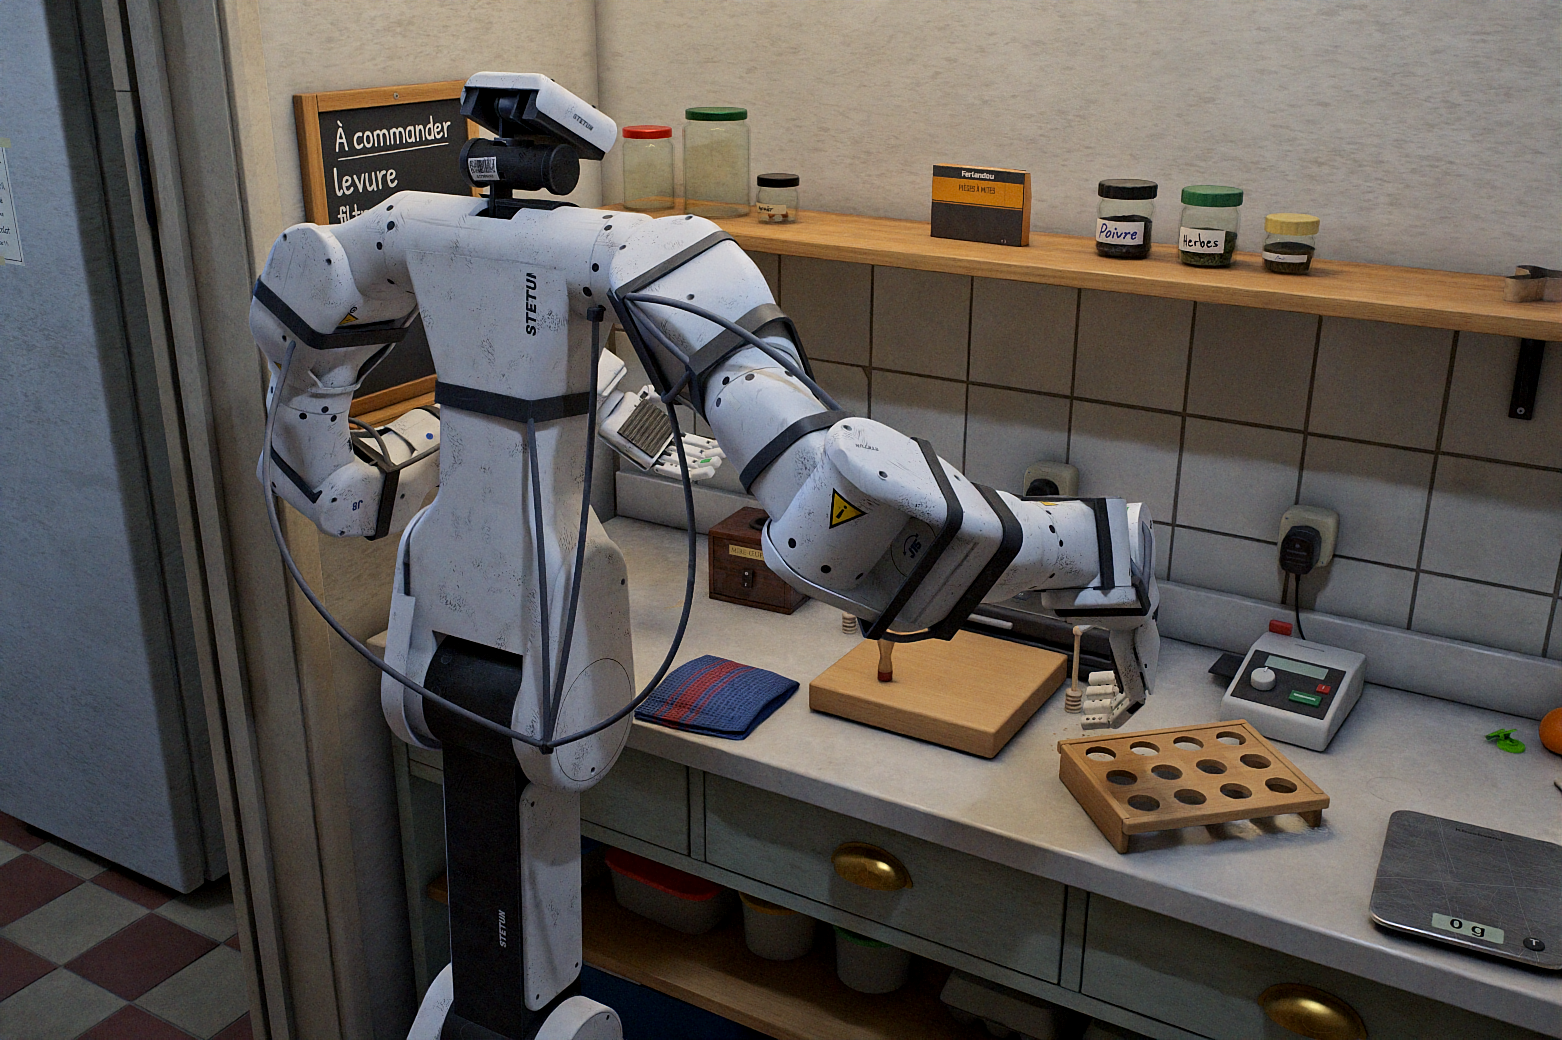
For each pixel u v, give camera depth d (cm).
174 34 168.5
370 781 207.9
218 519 188.7
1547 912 139.2
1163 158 183.5
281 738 197.8
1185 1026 154.3
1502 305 153.0
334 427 160.4
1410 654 183.8
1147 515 140.3
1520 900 141.0
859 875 167.4
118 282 254.5
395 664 151.5
